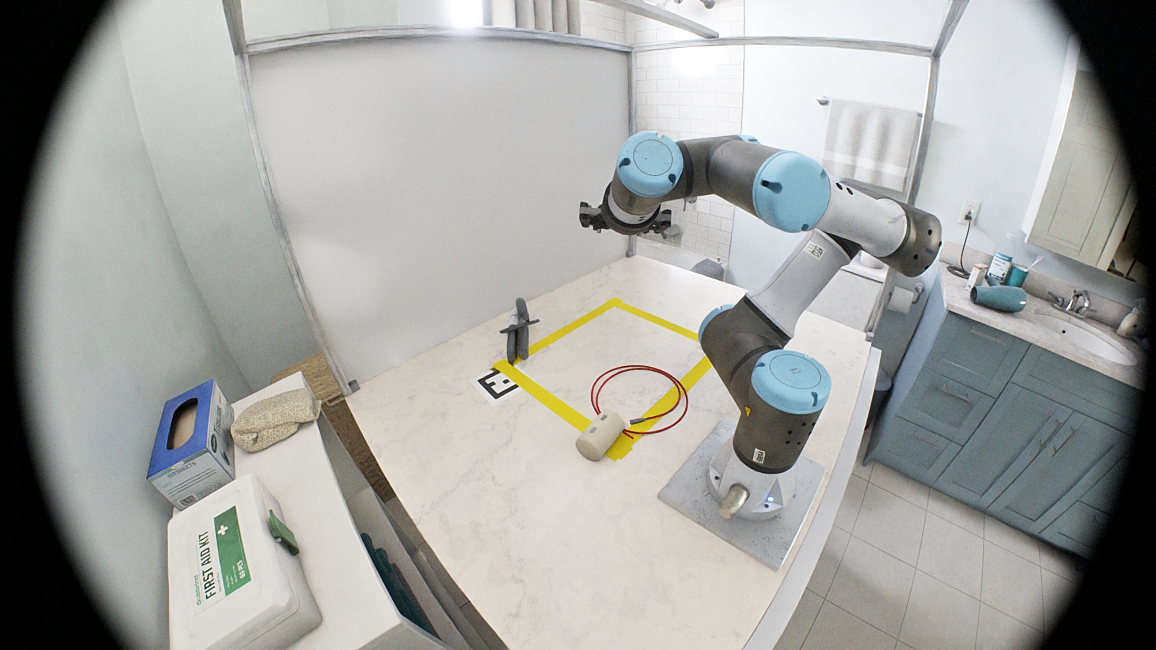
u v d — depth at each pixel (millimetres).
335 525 374
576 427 595
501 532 432
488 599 351
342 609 283
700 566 377
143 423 370
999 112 779
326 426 720
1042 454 683
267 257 1056
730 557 381
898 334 1427
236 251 964
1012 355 734
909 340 1390
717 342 468
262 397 581
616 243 1168
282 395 539
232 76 750
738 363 419
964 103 868
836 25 1094
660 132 1991
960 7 222
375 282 661
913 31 886
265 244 1036
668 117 1910
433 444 565
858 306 1386
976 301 829
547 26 869
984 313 790
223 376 870
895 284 1370
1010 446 781
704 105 1725
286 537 304
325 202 539
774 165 236
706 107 1723
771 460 371
